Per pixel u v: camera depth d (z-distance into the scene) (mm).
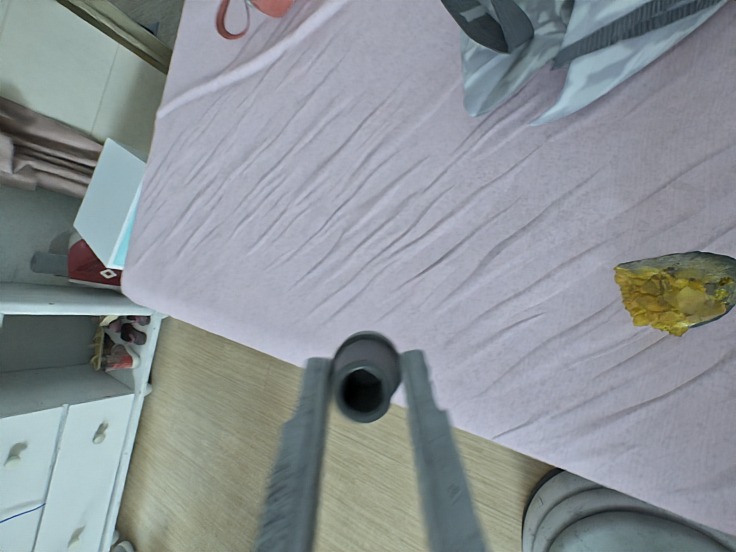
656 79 246
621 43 221
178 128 575
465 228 301
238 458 1146
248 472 1115
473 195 302
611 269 243
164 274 536
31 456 1110
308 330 375
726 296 176
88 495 1282
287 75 457
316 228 391
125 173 1043
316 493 98
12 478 1075
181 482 1276
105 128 1383
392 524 850
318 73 427
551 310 258
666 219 231
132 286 582
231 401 1202
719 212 218
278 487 92
